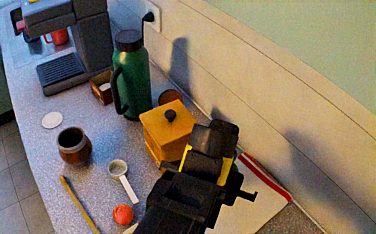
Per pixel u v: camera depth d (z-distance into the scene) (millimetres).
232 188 435
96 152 708
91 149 656
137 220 585
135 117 773
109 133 755
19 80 906
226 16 566
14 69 952
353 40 83
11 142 1792
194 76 786
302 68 458
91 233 555
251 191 642
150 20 816
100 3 744
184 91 878
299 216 597
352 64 88
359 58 84
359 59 84
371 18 73
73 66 895
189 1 650
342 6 81
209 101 775
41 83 847
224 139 330
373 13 72
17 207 1452
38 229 1374
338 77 95
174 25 758
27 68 956
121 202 613
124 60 637
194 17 663
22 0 704
